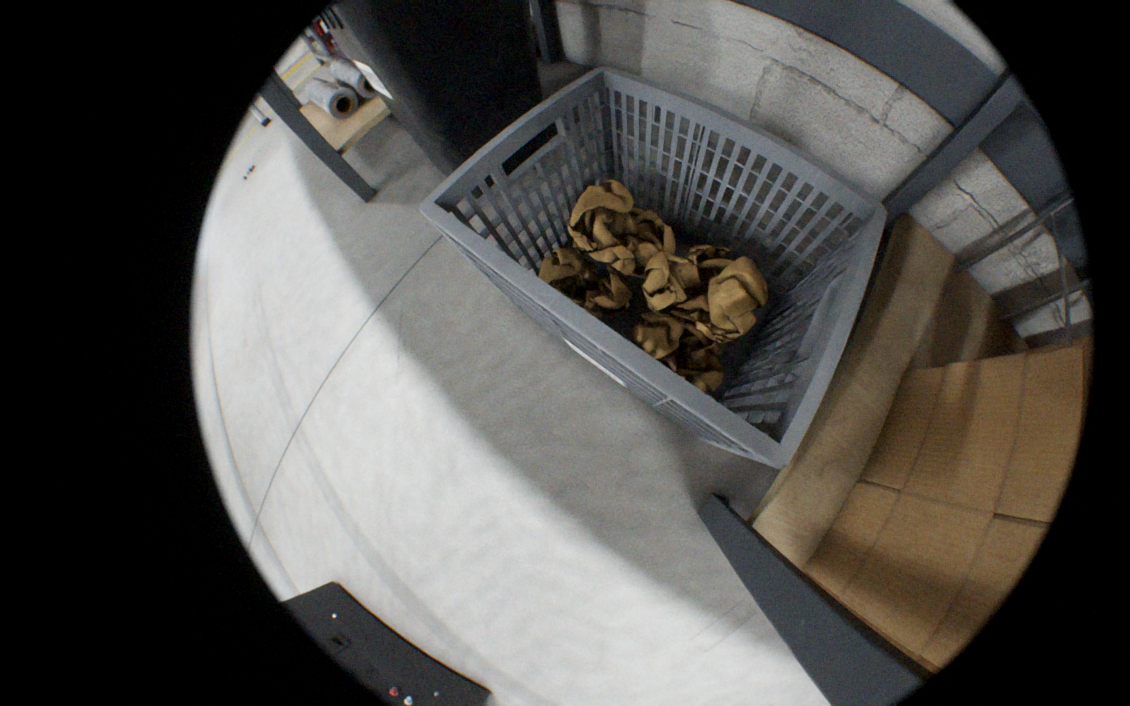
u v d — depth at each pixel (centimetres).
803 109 49.5
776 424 20.9
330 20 16.3
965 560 14.3
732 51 47.8
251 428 38.8
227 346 44.1
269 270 51.5
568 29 63.1
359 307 48.8
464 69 31.9
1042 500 10.5
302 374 44.0
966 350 39.7
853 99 40.8
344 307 48.7
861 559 24.6
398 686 19.7
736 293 29.6
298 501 35.9
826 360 20.3
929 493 22.8
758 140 27.9
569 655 32.7
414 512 38.5
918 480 25.2
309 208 57.5
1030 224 25.9
